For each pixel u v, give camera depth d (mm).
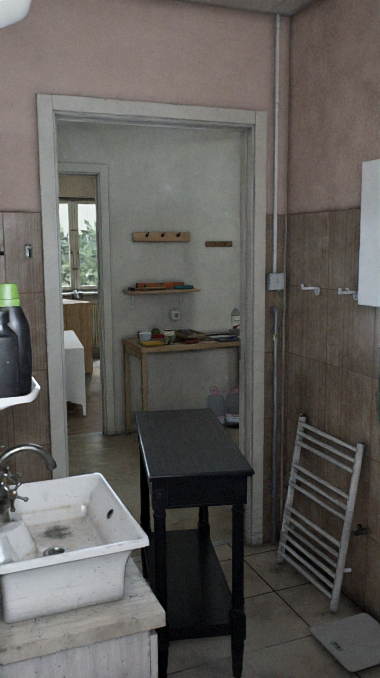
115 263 4907
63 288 8562
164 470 2081
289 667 2283
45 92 2548
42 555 1583
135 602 1477
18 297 1284
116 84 2648
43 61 2529
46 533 1697
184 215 5065
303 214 2874
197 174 5058
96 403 6108
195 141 5014
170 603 2308
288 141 2976
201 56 2769
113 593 1479
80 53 2578
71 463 4435
